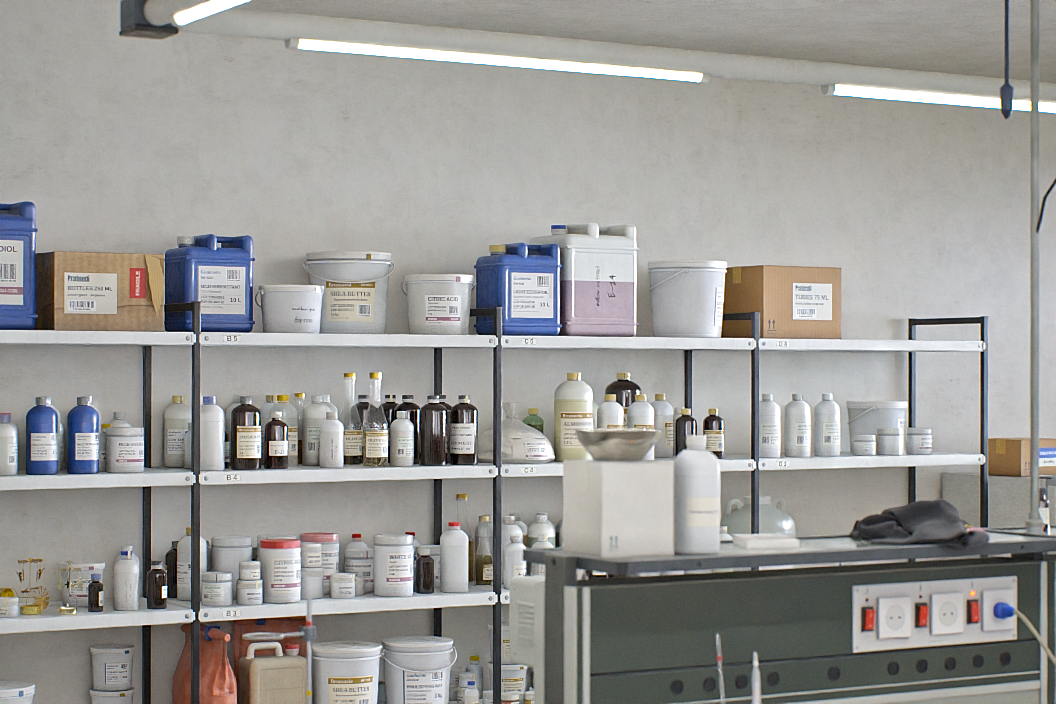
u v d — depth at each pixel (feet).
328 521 23.979
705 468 13.950
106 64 22.722
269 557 22.186
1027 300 29.148
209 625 22.237
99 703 22.192
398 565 22.851
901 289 28.061
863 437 26.131
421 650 23.001
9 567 22.186
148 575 21.638
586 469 13.772
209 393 23.284
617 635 13.661
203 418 21.880
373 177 24.271
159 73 23.014
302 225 23.835
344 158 24.093
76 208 22.554
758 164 26.928
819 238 27.399
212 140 23.311
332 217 24.017
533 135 25.311
